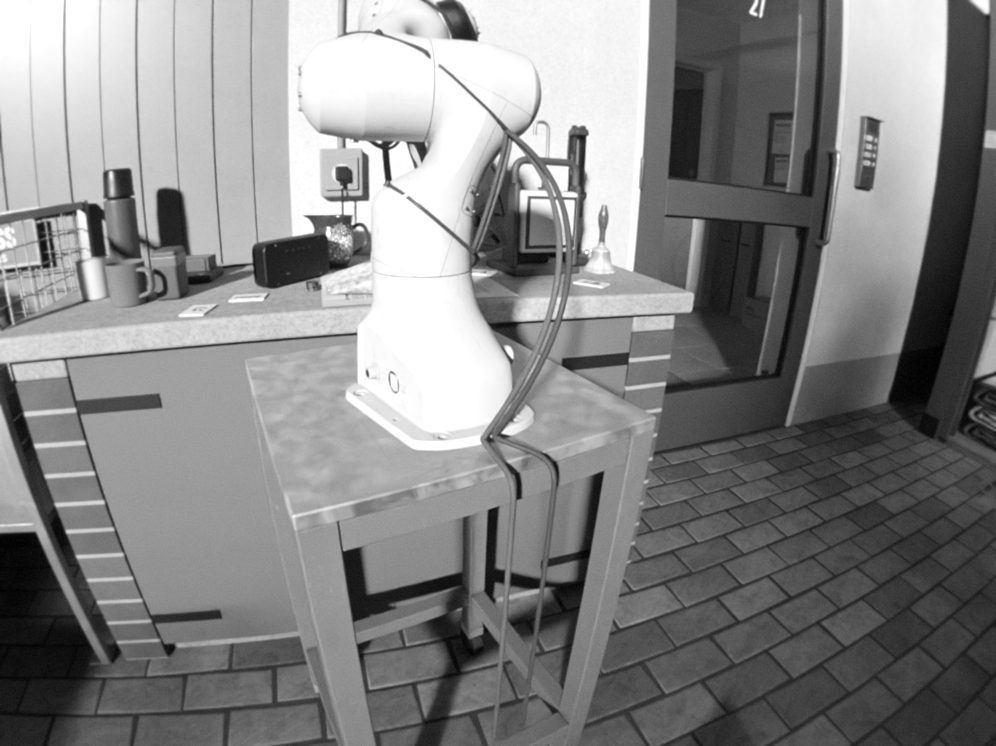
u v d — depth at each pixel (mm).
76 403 760
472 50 462
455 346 501
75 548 839
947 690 830
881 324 2194
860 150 1767
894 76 1721
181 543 909
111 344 725
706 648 1079
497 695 536
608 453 525
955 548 1293
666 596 1252
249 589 990
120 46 1001
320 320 821
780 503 1623
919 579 1194
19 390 717
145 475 843
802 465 1860
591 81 1386
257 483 916
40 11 894
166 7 1007
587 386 622
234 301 869
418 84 447
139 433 815
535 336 984
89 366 751
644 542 1469
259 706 912
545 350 419
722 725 876
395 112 458
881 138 1805
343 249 1152
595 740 873
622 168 1509
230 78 1123
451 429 490
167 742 790
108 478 821
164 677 936
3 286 1089
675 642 1104
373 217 521
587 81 1382
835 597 1185
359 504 395
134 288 831
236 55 1107
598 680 1015
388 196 501
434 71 451
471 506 455
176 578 930
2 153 987
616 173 1509
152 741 784
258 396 570
